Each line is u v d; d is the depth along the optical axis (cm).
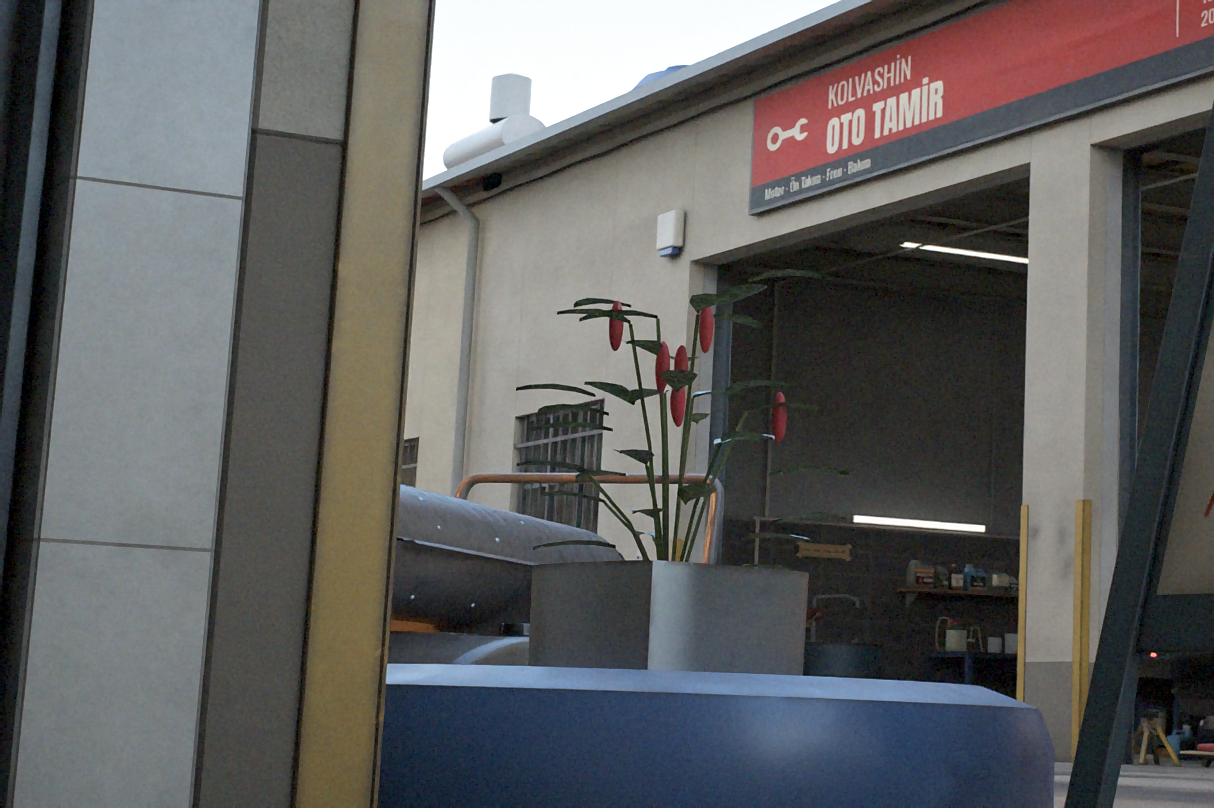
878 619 1847.3
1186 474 175.8
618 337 213.5
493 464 1701.8
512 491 1673.4
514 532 326.1
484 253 1765.4
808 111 1385.7
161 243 141.2
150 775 136.3
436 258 1841.7
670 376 202.3
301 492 142.7
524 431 1680.0
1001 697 196.8
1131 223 1180.6
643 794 175.3
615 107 1517.8
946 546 1884.1
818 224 1372.0
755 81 1456.9
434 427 1800.6
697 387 1484.0
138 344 139.7
